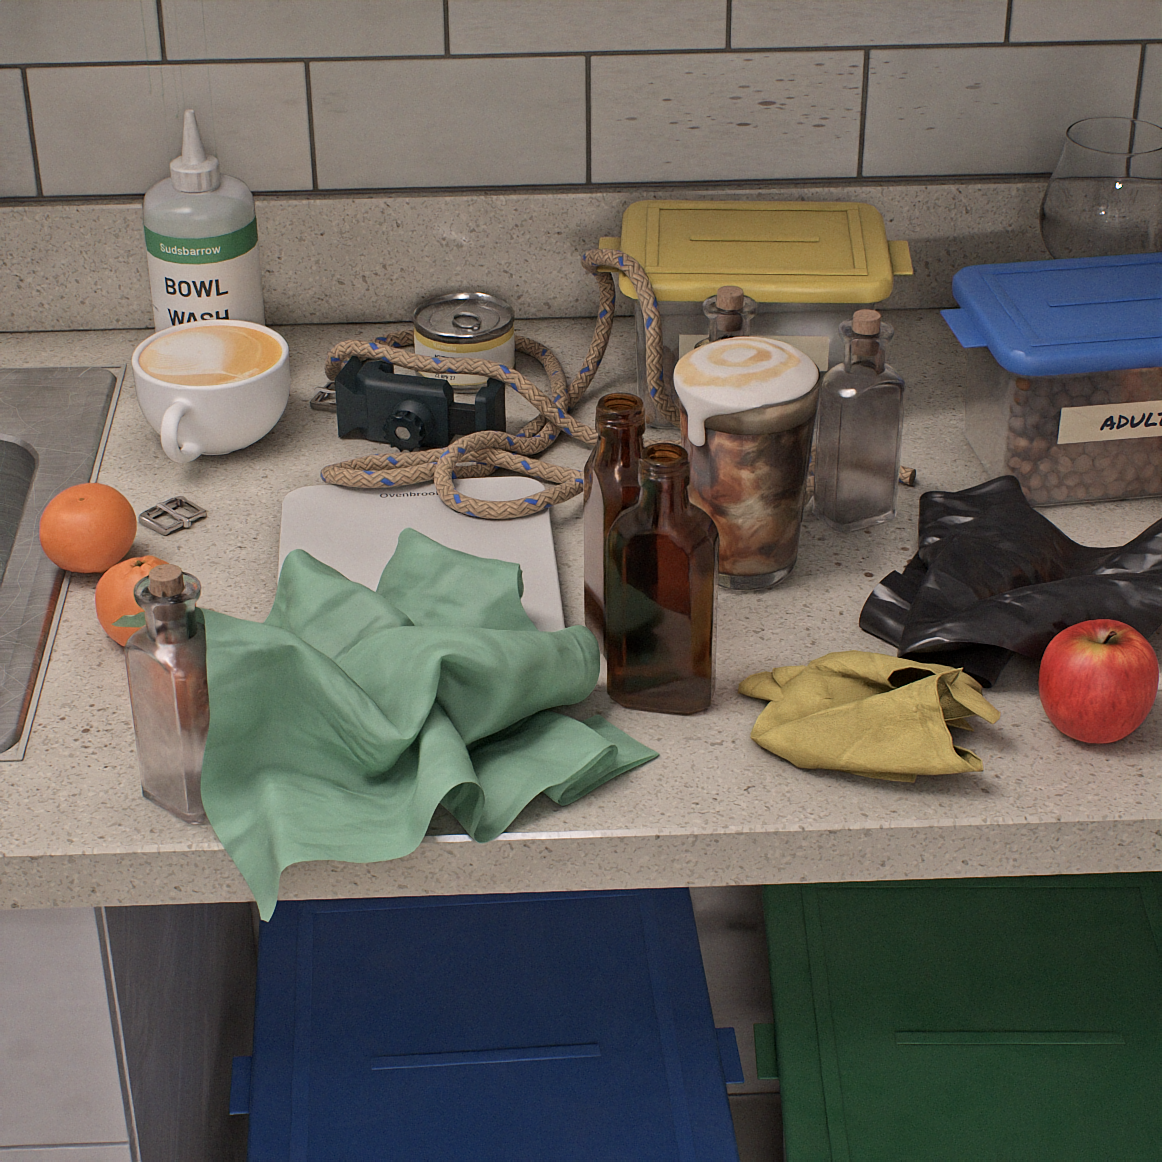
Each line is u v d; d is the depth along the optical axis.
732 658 1.384
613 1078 1.727
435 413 1.586
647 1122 1.689
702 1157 1.659
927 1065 1.736
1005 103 1.714
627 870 1.258
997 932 1.862
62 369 1.703
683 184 1.743
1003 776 1.284
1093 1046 1.752
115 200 1.722
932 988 1.807
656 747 1.309
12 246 1.726
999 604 1.337
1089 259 1.573
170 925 1.567
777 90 1.701
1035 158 1.737
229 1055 1.874
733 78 1.694
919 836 1.254
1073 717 1.286
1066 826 1.255
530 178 1.728
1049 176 1.752
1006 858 1.265
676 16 1.669
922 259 1.764
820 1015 1.780
